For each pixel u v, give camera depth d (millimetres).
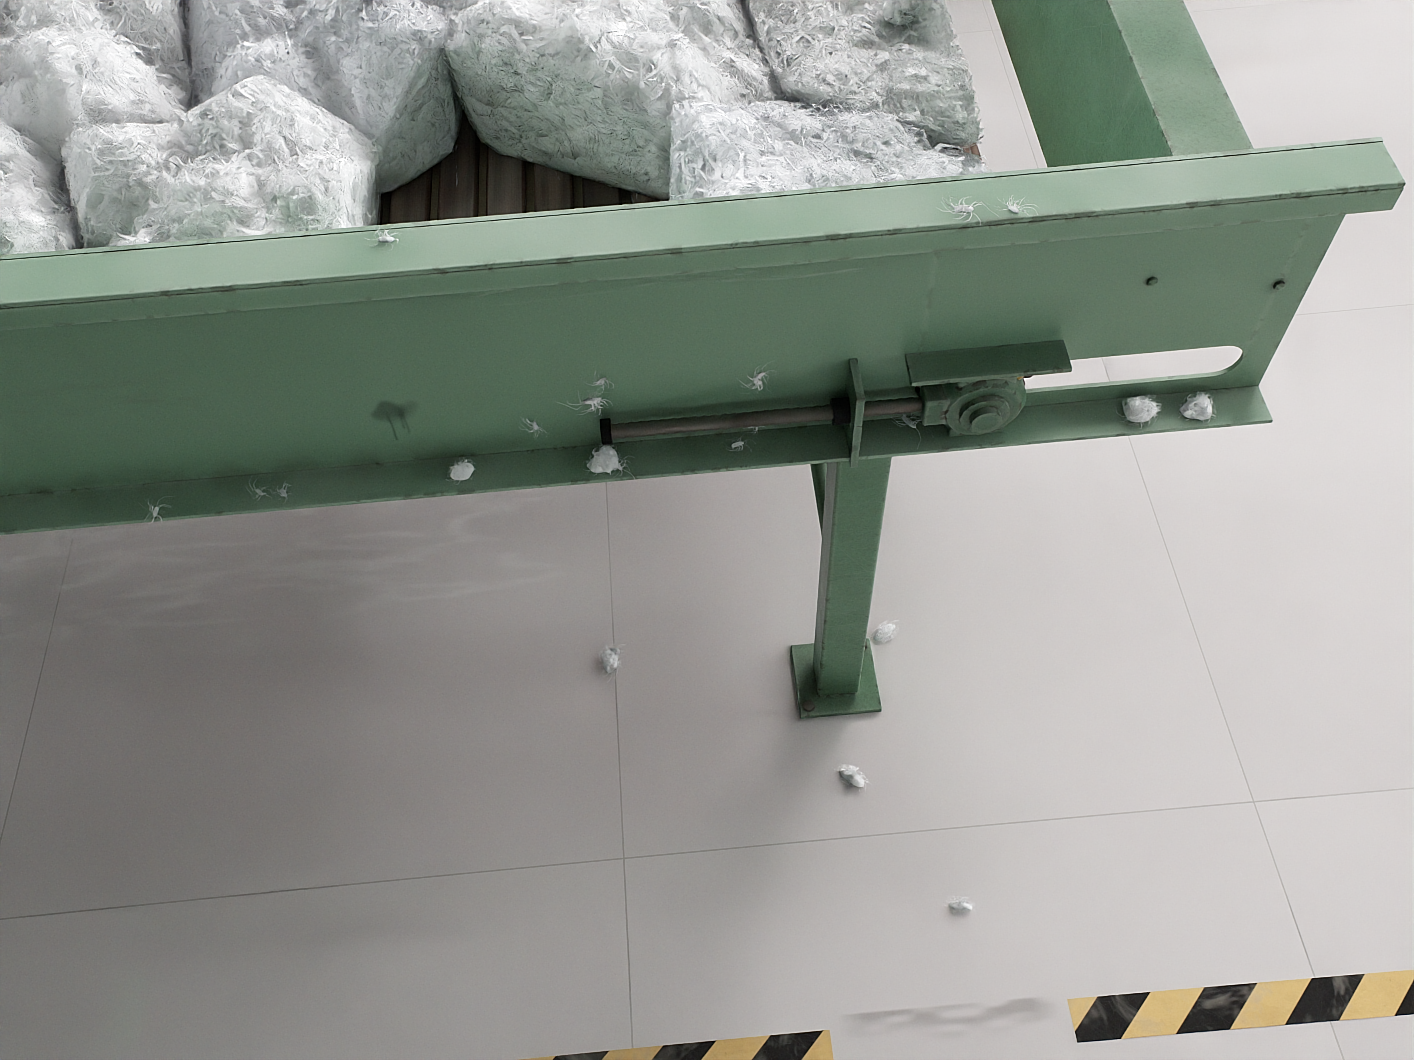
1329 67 2395
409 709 1729
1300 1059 1445
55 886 1612
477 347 1138
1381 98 2340
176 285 989
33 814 1667
